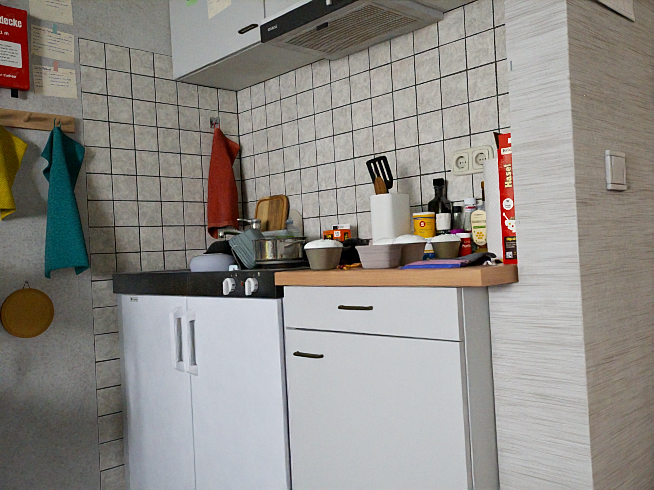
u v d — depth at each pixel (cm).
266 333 170.8
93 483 230.0
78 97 231.9
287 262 181.0
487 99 189.1
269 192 266.6
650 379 141.1
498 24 185.7
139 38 249.7
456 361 127.3
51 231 217.0
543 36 123.3
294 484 165.8
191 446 200.8
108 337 235.9
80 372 228.2
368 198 225.5
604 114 130.1
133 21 248.3
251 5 219.0
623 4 138.6
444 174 201.3
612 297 129.2
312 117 245.6
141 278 220.8
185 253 260.0
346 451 151.2
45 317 219.6
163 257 253.0
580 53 123.4
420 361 134.0
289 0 204.4
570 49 120.5
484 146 189.3
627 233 135.8
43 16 224.6
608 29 133.0
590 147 124.9
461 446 127.2
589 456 119.5
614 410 127.4
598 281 125.0
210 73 251.6
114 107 241.3
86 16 235.4
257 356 174.1
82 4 234.6
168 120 257.0
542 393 125.9
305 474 162.5
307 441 161.5
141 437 225.3
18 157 214.0
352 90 229.4
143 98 249.8
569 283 121.1
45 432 219.2
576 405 120.9
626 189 134.1
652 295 144.1
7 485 210.5
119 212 240.9
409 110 210.7
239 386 180.7
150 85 252.1
